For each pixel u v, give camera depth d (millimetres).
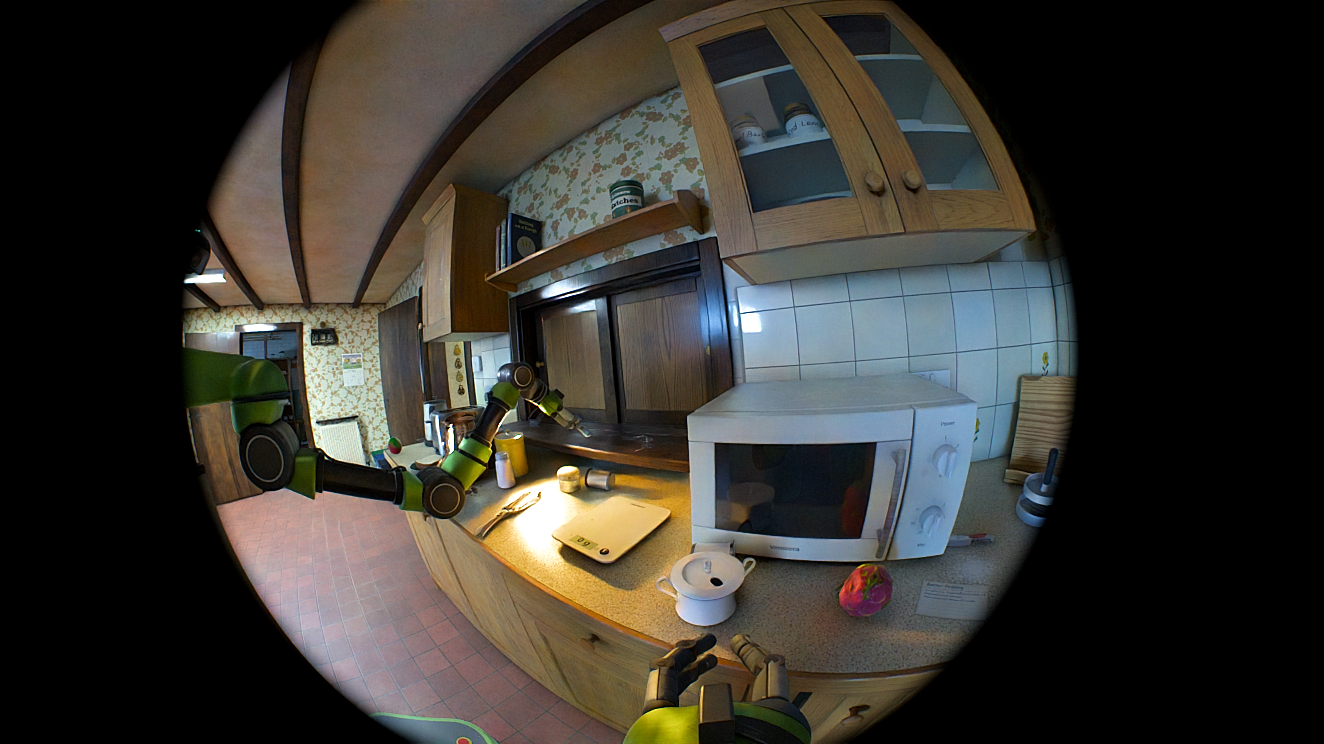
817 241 404
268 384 242
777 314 719
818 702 143
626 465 952
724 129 465
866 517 300
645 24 517
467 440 586
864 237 364
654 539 517
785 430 375
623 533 523
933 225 279
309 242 1178
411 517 1045
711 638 154
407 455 1061
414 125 745
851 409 340
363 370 2896
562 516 631
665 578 310
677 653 136
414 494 440
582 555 476
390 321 2297
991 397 366
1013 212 159
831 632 200
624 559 459
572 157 1106
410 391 2183
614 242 954
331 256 1500
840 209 374
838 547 319
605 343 1157
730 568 315
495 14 391
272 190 569
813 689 136
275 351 3247
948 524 214
